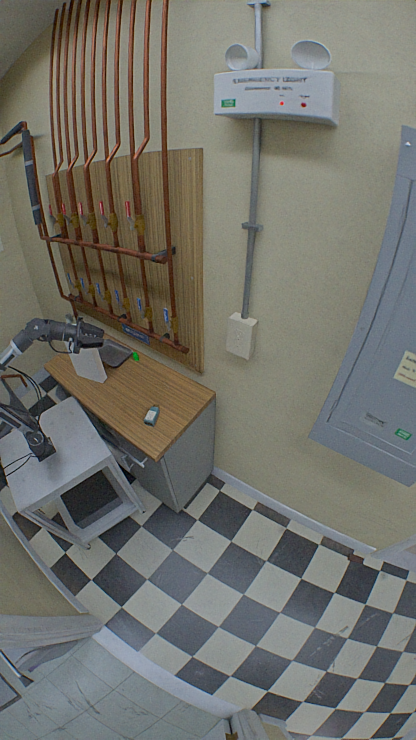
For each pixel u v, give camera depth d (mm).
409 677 462
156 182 672
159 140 588
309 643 860
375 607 944
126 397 1080
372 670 615
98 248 865
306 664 758
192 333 984
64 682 574
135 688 649
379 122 298
